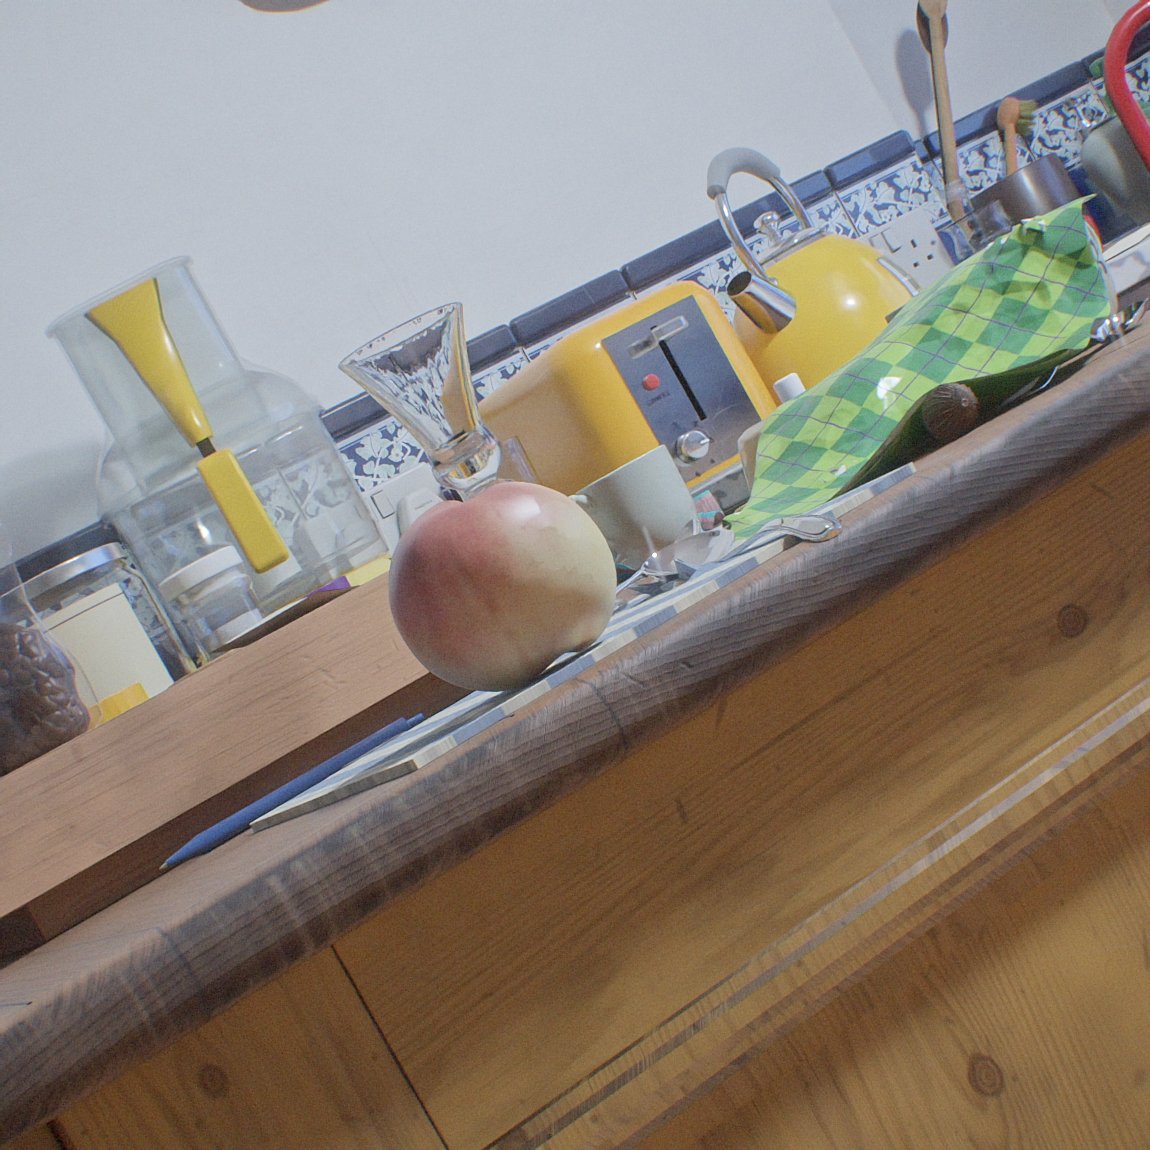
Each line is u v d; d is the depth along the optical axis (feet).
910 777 2.626
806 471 3.360
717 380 5.874
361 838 2.225
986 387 3.004
